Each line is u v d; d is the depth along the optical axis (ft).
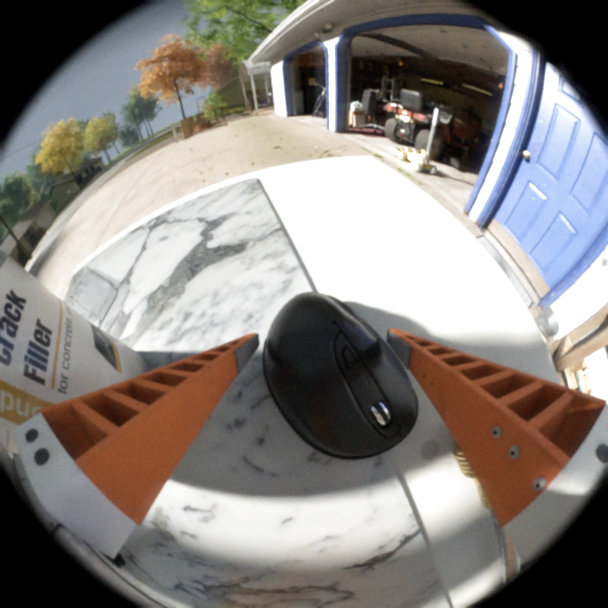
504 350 0.355
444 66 4.401
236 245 0.549
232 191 0.730
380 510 0.218
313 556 0.165
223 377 0.213
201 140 11.965
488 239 4.109
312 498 0.245
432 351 0.209
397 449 0.288
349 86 6.468
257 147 7.947
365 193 0.688
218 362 0.206
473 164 8.496
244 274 0.492
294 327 0.286
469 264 0.501
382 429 0.273
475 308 0.424
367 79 12.256
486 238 4.138
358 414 0.254
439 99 12.994
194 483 0.249
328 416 0.245
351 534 0.194
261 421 0.324
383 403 0.270
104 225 6.095
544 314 2.172
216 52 38.479
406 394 0.286
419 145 6.711
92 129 38.394
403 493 0.231
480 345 0.372
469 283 0.465
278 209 0.643
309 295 0.325
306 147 7.395
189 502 0.222
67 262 5.253
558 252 2.025
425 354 0.194
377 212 0.621
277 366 0.273
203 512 0.214
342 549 0.173
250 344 0.302
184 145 12.341
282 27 2.955
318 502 0.240
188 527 0.183
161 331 0.421
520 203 2.749
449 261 0.506
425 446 0.282
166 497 0.218
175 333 0.417
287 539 0.193
